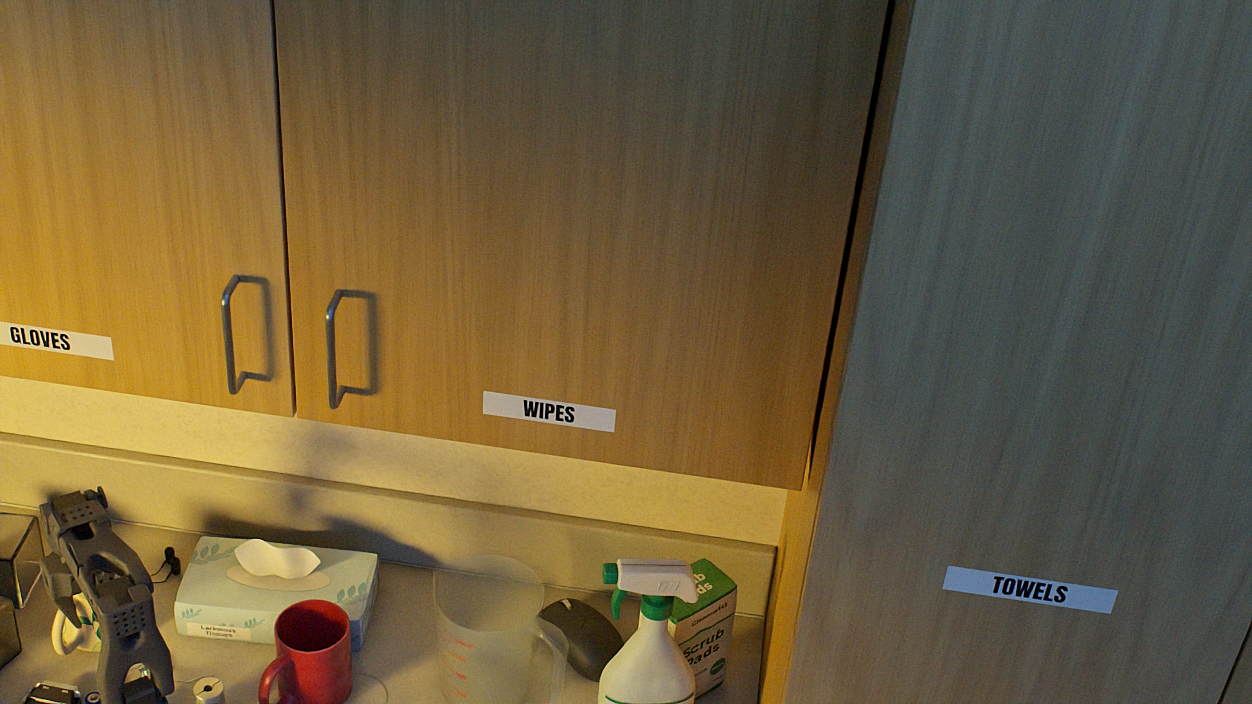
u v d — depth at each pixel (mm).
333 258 1397
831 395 1318
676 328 1393
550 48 1258
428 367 1451
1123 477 1235
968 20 1045
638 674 1719
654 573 1650
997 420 1220
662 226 1337
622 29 1242
